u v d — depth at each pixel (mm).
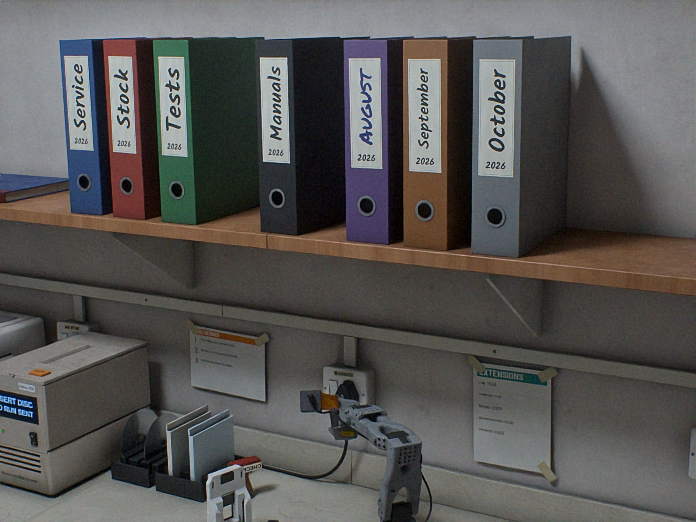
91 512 2090
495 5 1876
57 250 2507
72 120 2043
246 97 2058
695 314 1806
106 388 2248
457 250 1710
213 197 1988
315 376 2213
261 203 1869
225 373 2316
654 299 1835
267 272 2223
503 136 1625
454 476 2075
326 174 1901
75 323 2475
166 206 1971
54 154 2455
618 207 1836
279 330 2236
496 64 1609
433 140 1682
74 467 2189
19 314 2534
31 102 2460
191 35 2206
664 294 1825
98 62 2009
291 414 2261
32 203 2202
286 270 2199
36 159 2485
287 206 1840
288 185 1831
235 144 2038
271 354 2258
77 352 2274
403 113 1702
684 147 1764
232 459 2242
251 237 1872
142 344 2332
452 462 2091
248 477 2138
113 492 2177
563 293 1914
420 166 1702
